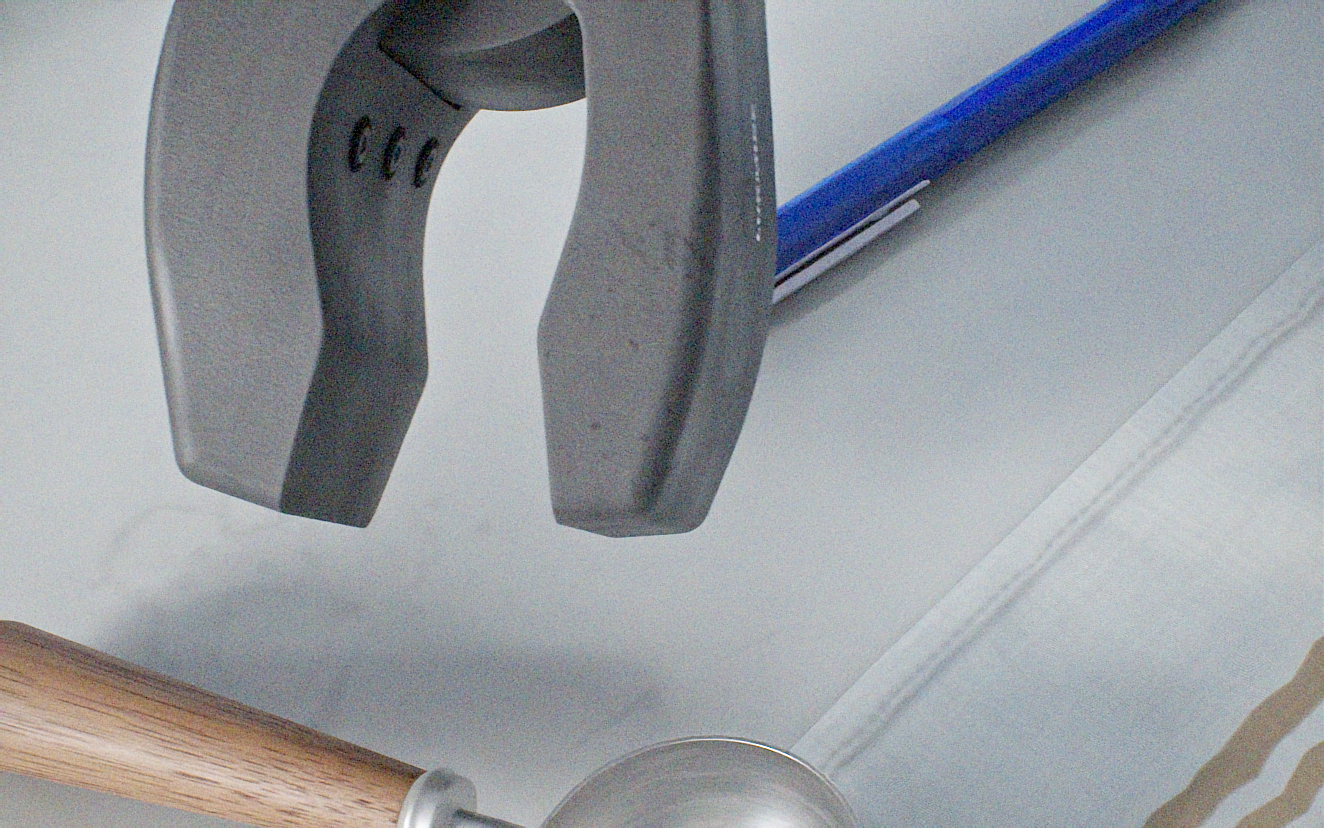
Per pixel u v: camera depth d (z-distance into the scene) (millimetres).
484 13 497
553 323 484
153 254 493
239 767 521
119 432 593
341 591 568
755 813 519
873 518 565
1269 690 537
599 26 482
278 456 492
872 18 632
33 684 534
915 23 630
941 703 542
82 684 533
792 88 623
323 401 499
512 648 558
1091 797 529
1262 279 586
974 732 538
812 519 566
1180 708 537
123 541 579
